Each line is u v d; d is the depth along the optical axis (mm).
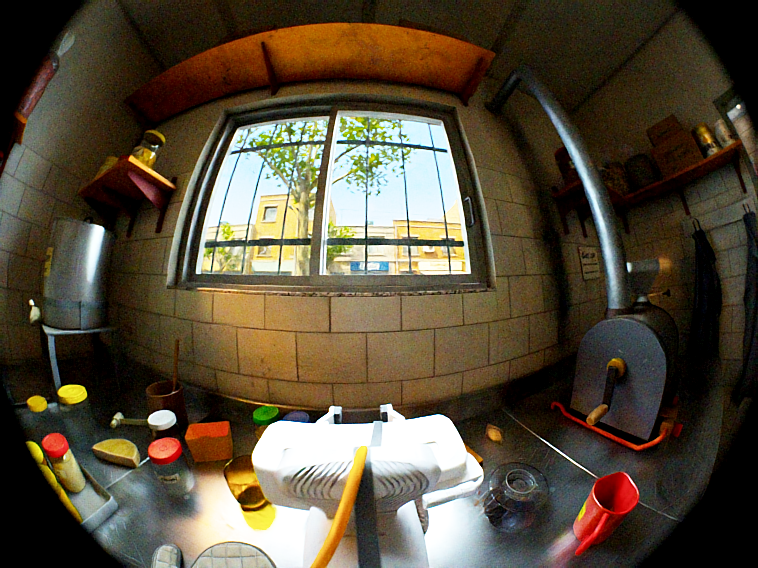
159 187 390
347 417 392
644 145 363
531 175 636
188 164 476
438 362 458
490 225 553
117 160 269
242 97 561
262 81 539
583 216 622
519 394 446
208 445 197
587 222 654
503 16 383
